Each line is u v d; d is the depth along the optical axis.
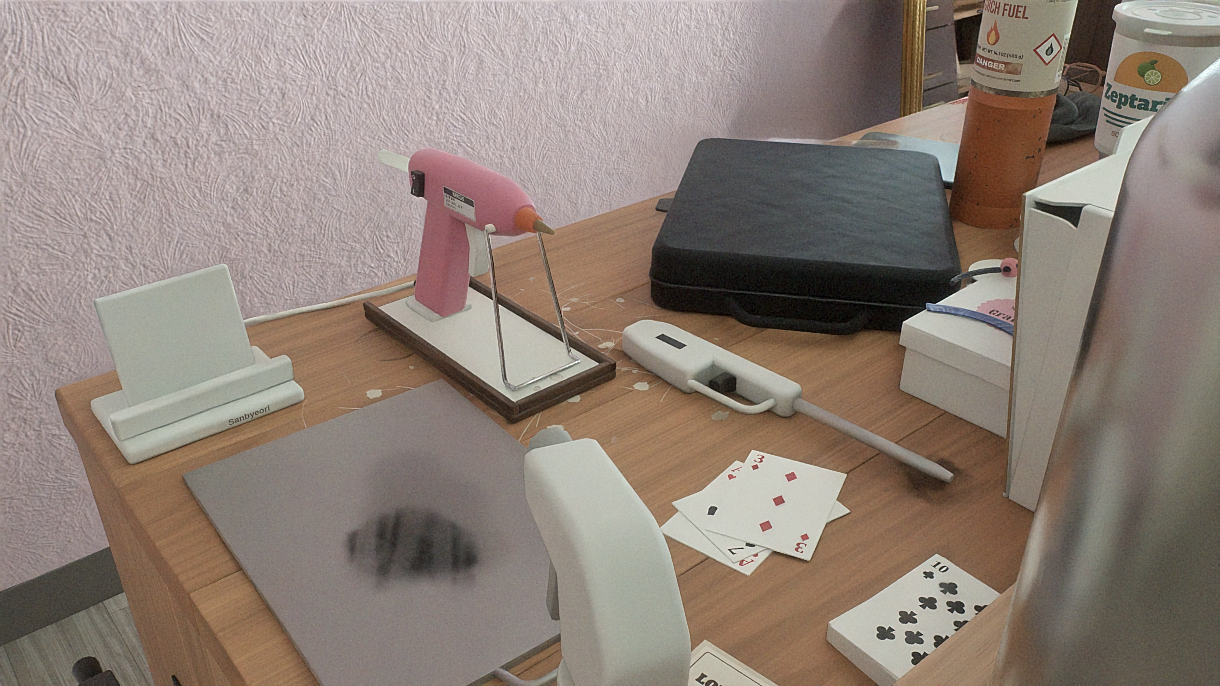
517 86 1.845
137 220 1.497
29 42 1.321
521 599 0.545
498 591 0.550
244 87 1.524
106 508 0.738
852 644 0.508
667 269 0.827
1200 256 0.152
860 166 0.993
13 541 1.563
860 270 0.793
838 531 0.601
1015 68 0.917
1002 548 0.588
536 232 0.684
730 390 0.727
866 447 0.676
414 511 0.610
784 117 2.366
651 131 2.106
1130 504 0.173
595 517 0.282
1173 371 0.160
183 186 1.522
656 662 0.269
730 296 0.825
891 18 2.484
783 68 2.298
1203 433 0.156
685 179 0.967
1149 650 0.175
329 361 0.777
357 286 1.788
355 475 0.641
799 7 2.253
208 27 1.457
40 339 1.473
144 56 1.416
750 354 0.784
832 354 0.783
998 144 0.954
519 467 0.648
